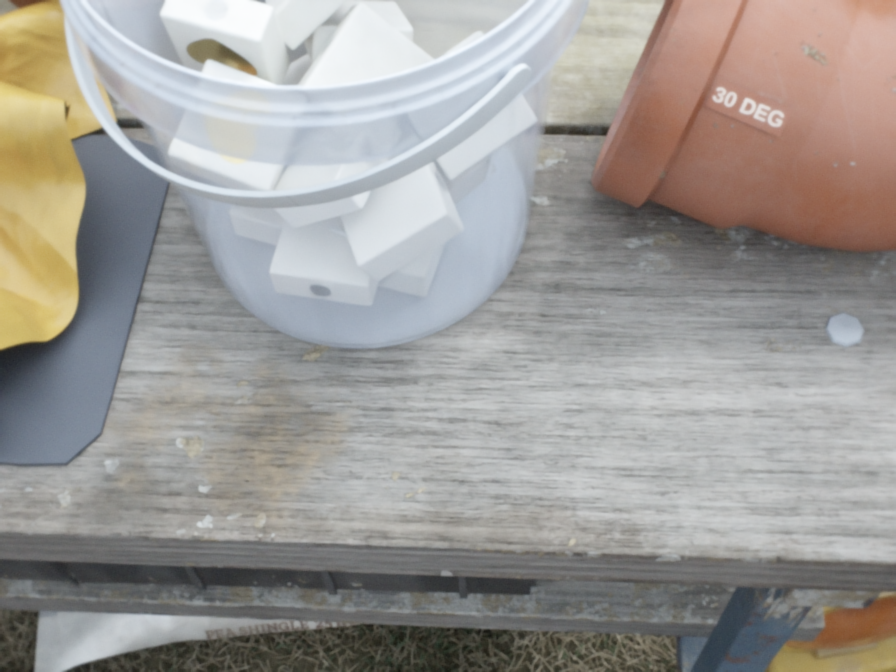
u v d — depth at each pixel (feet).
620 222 1.912
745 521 1.666
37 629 4.286
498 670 4.114
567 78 2.058
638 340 1.809
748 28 1.569
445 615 3.037
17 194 1.849
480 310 1.845
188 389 1.799
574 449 1.728
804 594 1.811
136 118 2.057
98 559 1.787
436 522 1.683
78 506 1.715
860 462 1.701
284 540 1.681
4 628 4.266
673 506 1.680
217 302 1.870
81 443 1.753
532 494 1.697
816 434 1.724
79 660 4.127
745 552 1.644
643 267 1.870
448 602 3.032
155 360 1.825
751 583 1.729
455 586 2.978
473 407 1.766
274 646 4.189
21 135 1.769
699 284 1.852
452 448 1.736
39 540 1.727
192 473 1.733
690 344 1.802
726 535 1.657
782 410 1.744
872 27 1.606
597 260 1.880
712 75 1.569
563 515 1.680
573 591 3.033
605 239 1.898
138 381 1.808
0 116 1.759
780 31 1.570
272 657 4.205
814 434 1.724
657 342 1.806
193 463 1.740
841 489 1.683
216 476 1.729
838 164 1.609
